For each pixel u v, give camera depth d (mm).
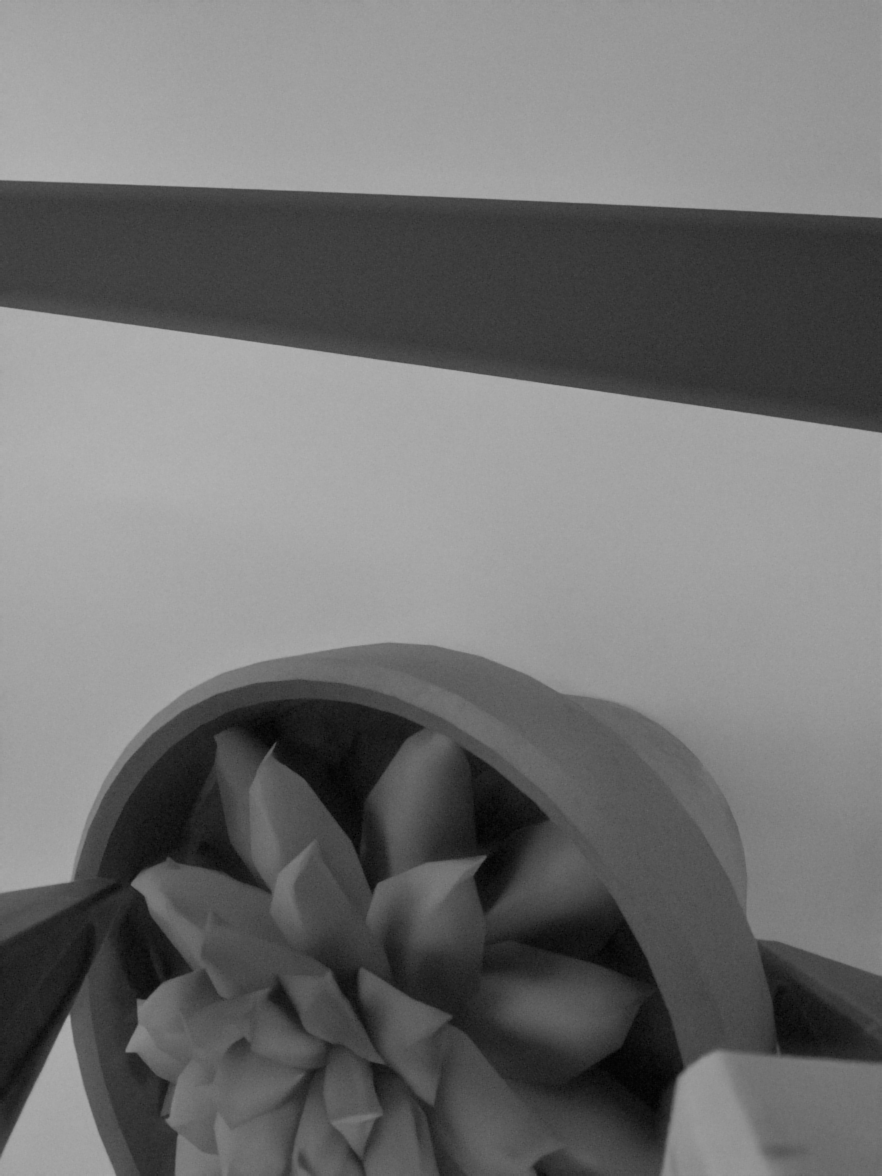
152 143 235
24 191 259
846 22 157
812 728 167
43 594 266
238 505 228
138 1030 129
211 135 226
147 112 235
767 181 165
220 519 232
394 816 116
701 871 104
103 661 255
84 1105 271
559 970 104
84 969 109
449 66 194
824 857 167
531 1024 104
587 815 96
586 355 183
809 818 168
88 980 137
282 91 215
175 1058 120
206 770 143
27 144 258
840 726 164
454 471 199
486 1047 110
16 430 267
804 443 165
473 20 190
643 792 106
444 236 196
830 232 160
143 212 238
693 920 96
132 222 240
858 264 158
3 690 277
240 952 108
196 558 236
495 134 190
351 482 212
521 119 187
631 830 98
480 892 117
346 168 207
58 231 253
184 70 229
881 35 155
